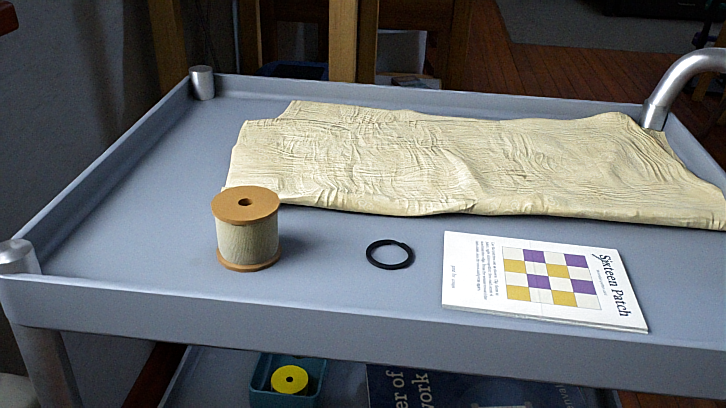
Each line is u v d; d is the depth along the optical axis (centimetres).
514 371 33.0
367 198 44.0
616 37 372.1
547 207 43.7
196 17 116.6
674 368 31.6
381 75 241.4
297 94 63.0
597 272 38.8
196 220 42.8
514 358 32.4
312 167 50.1
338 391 67.8
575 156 53.8
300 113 60.0
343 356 33.7
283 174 48.7
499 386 63.9
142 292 32.8
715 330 35.0
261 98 63.2
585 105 60.4
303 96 63.0
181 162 50.3
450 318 31.8
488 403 61.9
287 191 45.9
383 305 35.7
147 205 44.3
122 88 89.5
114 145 47.7
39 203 71.6
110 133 87.1
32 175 69.8
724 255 41.7
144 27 94.9
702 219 43.6
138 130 51.1
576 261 39.8
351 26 88.3
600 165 51.3
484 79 296.2
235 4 140.4
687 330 34.9
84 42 78.2
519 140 55.5
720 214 43.8
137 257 38.8
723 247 42.5
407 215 43.9
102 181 45.8
